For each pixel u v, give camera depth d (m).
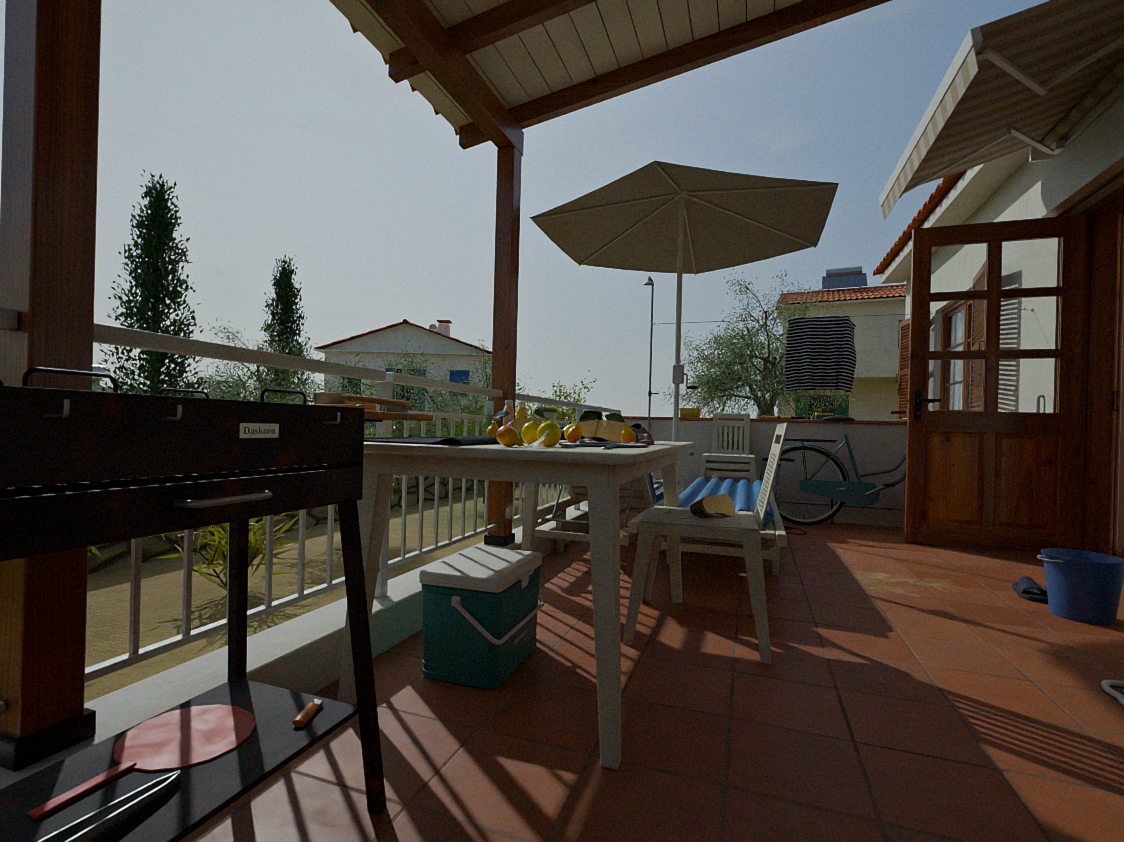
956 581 2.915
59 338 0.993
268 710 1.047
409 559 2.094
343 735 1.337
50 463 0.591
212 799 0.798
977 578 2.988
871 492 4.348
